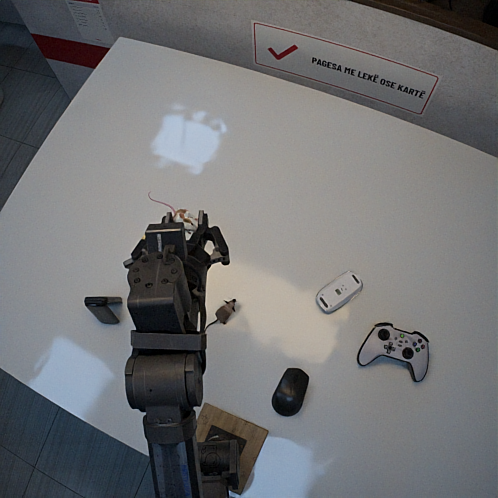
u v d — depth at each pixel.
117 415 0.849
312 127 1.077
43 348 0.904
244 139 1.072
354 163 1.036
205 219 0.618
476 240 0.953
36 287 0.956
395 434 0.814
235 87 1.133
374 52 1.020
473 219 0.972
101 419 0.847
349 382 0.857
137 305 0.389
